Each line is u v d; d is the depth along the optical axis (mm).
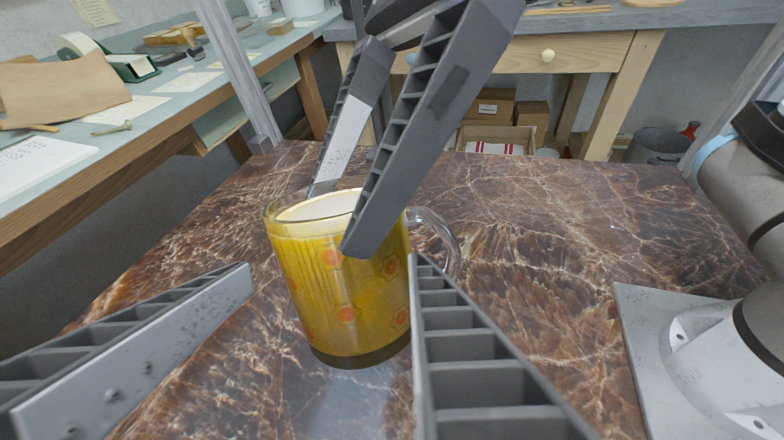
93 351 68
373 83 200
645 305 357
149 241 1163
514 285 404
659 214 466
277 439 306
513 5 106
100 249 1014
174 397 346
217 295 108
